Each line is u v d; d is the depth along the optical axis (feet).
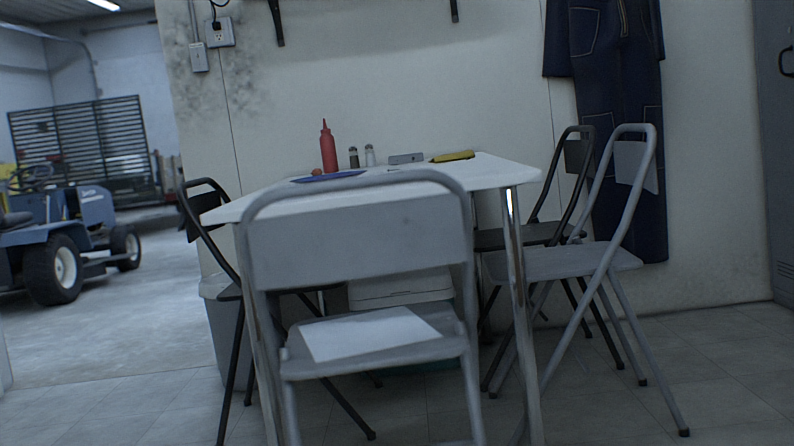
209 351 10.317
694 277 9.120
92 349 11.338
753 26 8.695
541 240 7.335
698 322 8.692
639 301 9.171
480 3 8.701
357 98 8.873
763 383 6.695
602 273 5.650
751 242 9.050
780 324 8.233
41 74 41.844
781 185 8.461
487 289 9.176
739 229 9.030
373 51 8.794
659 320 8.970
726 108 8.831
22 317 14.745
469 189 5.016
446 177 3.870
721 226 9.028
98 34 42.385
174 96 8.899
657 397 6.701
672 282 9.133
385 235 3.883
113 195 27.153
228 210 5.131
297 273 3.905
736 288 9.132
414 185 5.094
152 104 42.714
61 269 15.599
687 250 9.075
